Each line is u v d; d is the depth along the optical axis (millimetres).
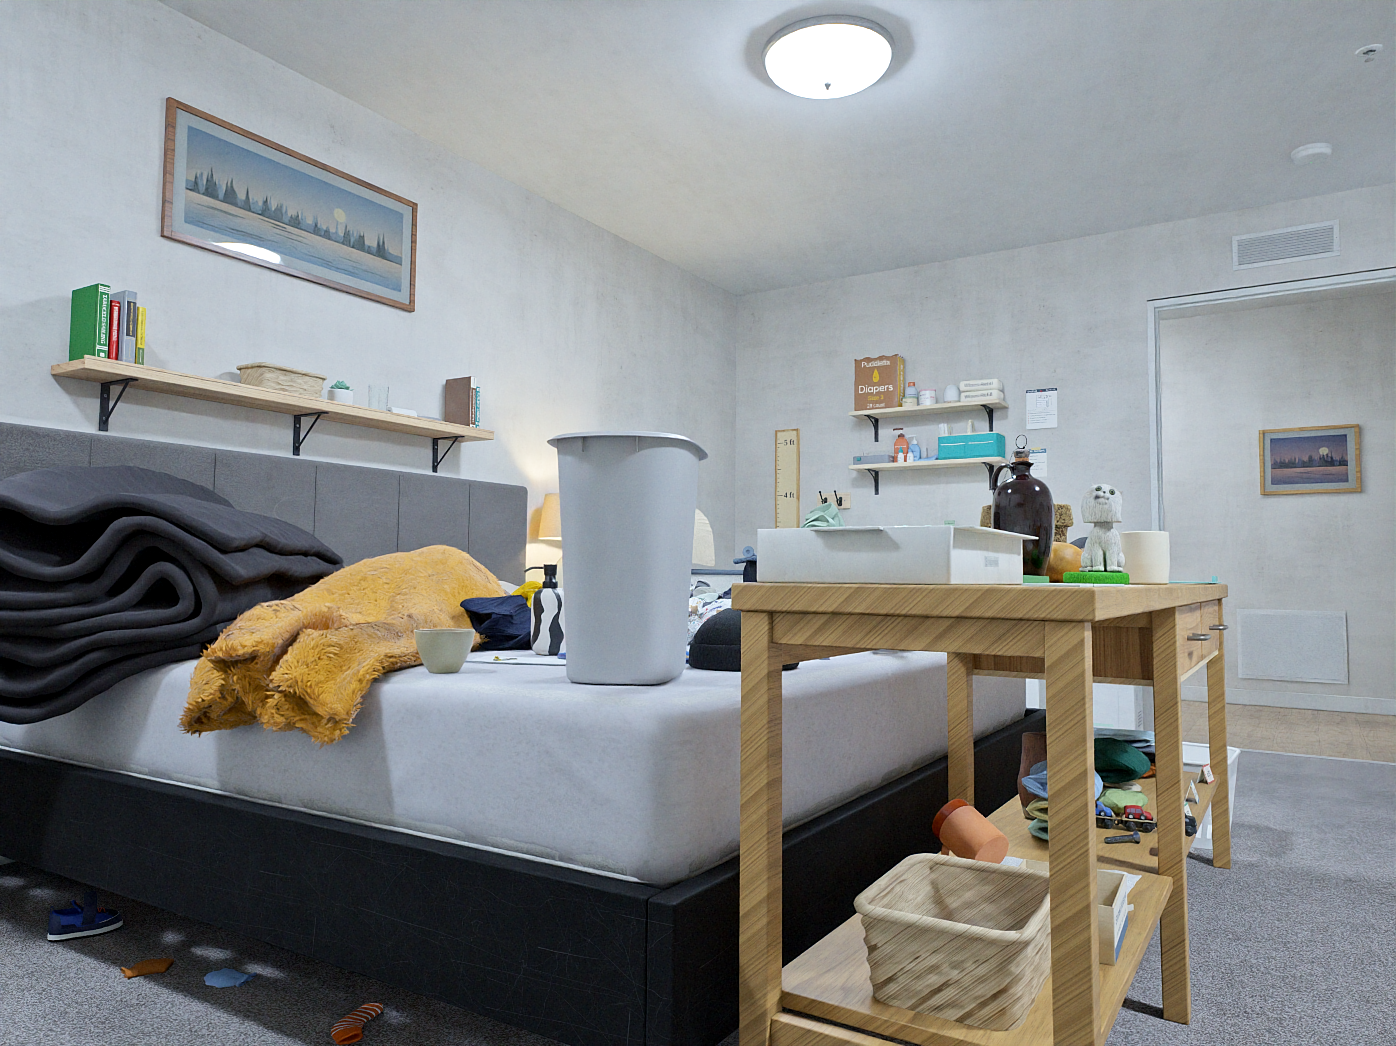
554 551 4354
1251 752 4280
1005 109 3506
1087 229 4696
